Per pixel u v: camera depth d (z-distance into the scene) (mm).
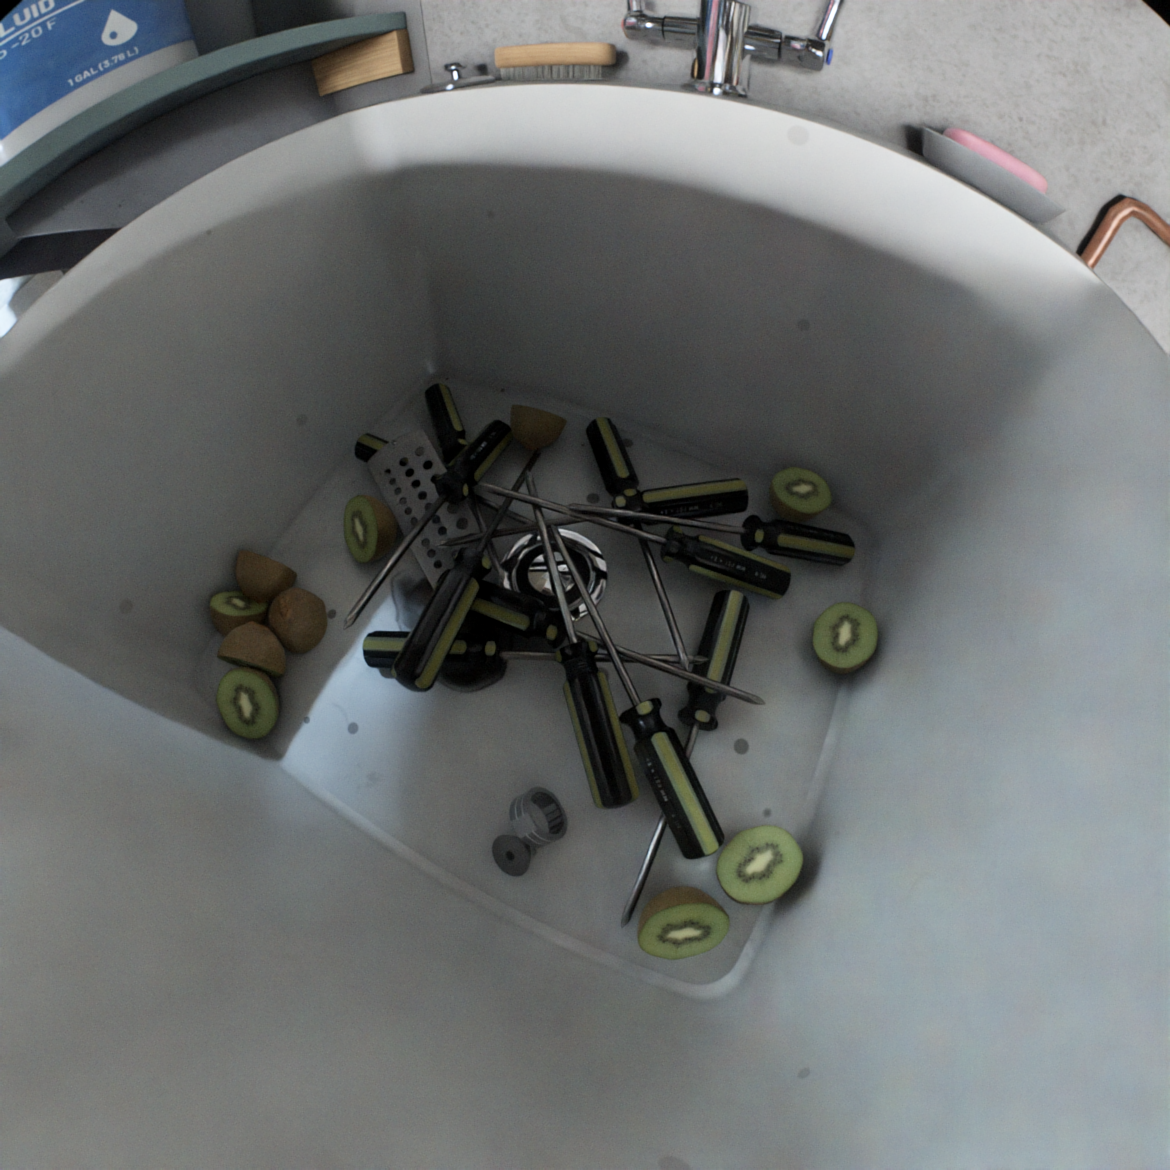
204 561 309
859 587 369
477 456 367
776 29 116
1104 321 114
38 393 128
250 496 331
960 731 184
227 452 291
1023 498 185
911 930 145
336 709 326
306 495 393
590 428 410
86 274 120
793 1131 101
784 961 218
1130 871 61
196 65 88
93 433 178
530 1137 81
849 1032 135
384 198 284
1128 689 90
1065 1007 55
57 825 80
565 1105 103
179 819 147
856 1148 78
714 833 254
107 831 101
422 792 303
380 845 279
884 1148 70
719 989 244
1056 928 78
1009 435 209
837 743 309
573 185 245
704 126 176
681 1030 189
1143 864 57
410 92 258
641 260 283
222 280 212
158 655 285
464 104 200
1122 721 88
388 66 218
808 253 223
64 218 124
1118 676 96
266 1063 65
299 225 238
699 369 347
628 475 371
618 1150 84
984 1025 79
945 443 276
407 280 366
